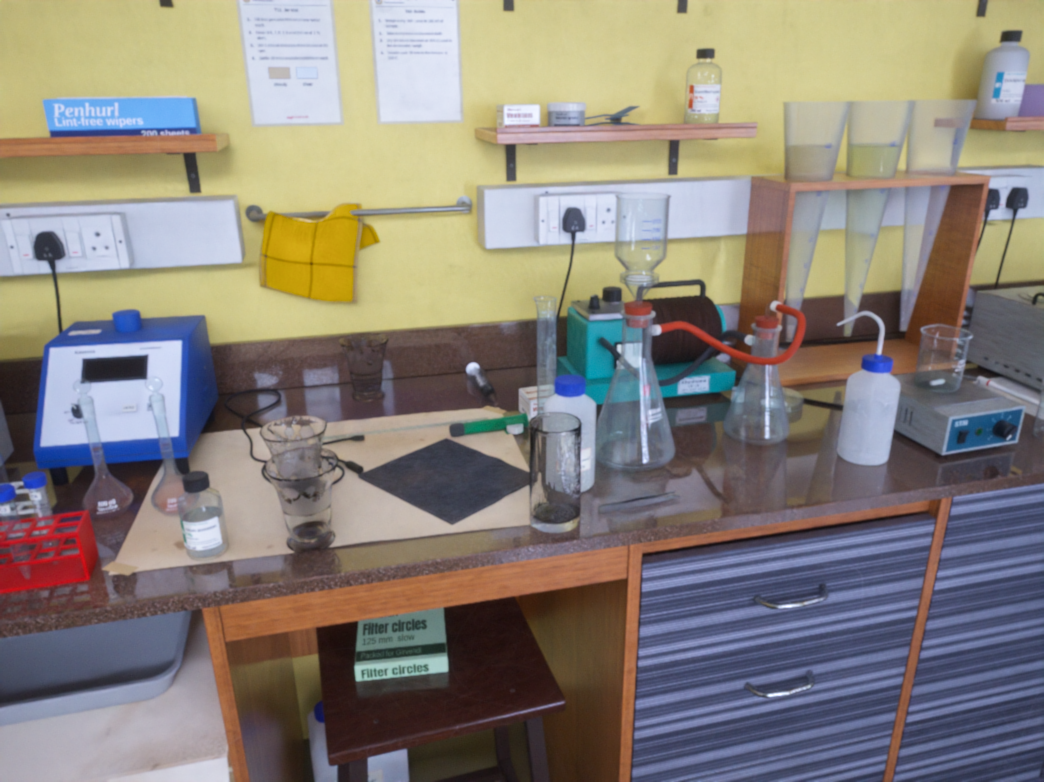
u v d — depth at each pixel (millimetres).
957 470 1194
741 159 1637
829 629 1220
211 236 1364
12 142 1142
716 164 1628
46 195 1351
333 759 1052
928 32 1640
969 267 1563
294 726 1695
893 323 1852
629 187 1517
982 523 1221
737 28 1540
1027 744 1451
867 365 1179
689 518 1069
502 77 1466
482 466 1205
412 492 1136
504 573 1041
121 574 957
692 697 1200
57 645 1243
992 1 1651
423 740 1086
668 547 1114
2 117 1296
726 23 1532
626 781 1228
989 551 1247
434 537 1030
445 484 1156
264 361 1522
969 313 1896
